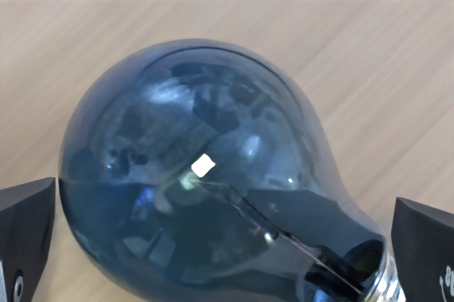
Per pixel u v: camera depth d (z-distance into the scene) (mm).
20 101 305
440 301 247
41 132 304
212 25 312
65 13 308
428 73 316
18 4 307
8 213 231
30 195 247
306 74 312
